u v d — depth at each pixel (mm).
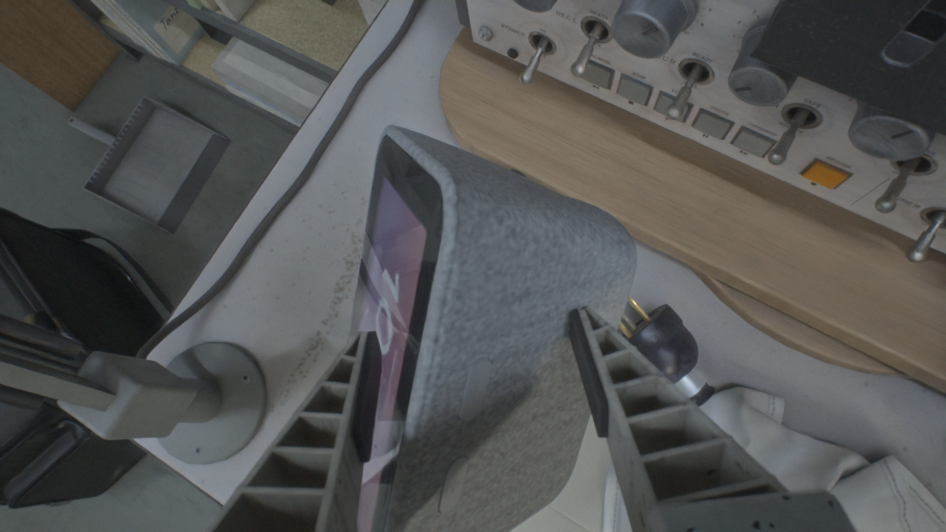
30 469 926
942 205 242
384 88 383
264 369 344
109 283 1132
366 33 396
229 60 1127
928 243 250
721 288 316
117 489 1141
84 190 1321
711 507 85
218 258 365
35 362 246
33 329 234
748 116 257
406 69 385
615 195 312
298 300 352
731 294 314
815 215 298
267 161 1290
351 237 359
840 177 257
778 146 243
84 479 1021
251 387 336
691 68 263
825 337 304
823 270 291
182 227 1271
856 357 300
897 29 145
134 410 256
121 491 1139
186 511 1116
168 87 1367
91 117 1369
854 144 209
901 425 301
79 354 867
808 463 292
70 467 963
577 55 284
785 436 296
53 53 1271
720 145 287
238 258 358
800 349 310
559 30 274
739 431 291
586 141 322
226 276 355
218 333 352
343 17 799
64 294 950
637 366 122
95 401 247
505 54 318
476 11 296
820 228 296
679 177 311
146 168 1314
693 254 301
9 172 1354
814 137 247
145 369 276
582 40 272
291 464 110
